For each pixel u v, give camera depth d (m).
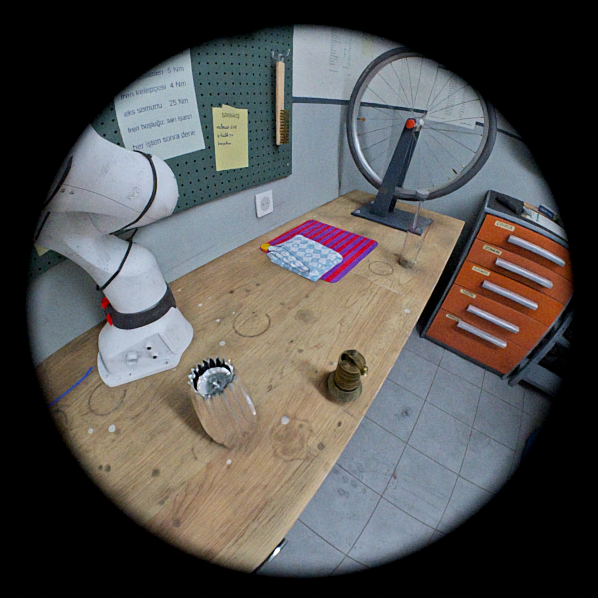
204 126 0.563
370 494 1.005
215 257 0.818
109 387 0.451
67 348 0.513
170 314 0.483
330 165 1.122
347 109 1.026
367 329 0.591
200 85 0.501
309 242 0.841
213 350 0.533
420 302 0.672
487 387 1.404
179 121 0.509
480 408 1.302
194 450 0.378
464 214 1.484
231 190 0.723
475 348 1.440
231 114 0.602
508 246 1.053
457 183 0.853
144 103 0.428
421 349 1.632
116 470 0.338
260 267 0.780
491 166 1.240
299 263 0.756
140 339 0.446
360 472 1.077
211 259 0.808
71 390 0.435
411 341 1.684
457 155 1.329
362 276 0.756
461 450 1.133
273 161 0.803
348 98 0.994
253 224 0.894
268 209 0.905
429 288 0.720
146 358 0.479
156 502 0.313
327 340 0.562
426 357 1.582
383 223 1.045
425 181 1.532
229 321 0.600
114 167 0.254
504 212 1.007
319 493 1.010
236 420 0.333
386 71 1.125
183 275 0.739
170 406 0.433
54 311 0.476
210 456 0.373
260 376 0.489
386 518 0.926
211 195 0.676
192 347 0.537
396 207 1.223
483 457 1.093
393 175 0.958
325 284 0.721
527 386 1.390
